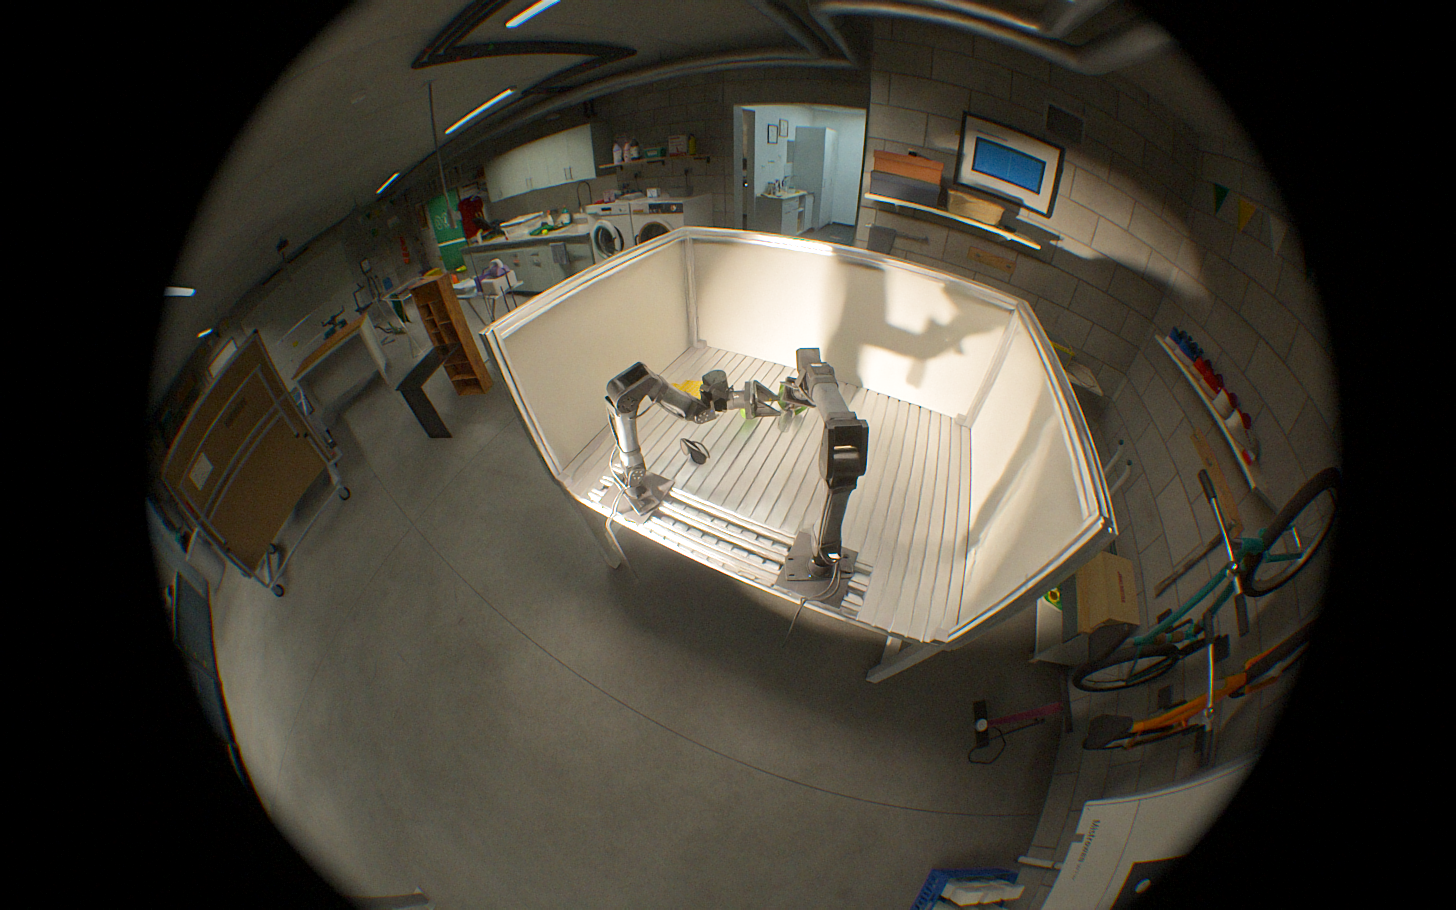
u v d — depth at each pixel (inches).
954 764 40.14
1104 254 42.17
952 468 49.71
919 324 49.94
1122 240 37.42
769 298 58.64
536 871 24.54
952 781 37.93
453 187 155.98
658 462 50.55
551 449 44.21
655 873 28.92
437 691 45.11
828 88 76.65
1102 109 20.95
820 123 216.42
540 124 112.99
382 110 29.56
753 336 65.52
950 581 37.67
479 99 63.78
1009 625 56.89
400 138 58.54
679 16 42.09
